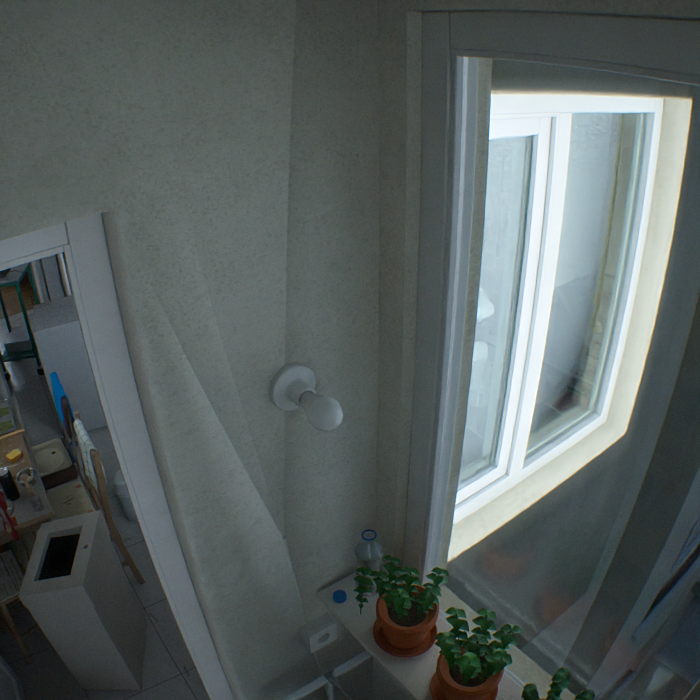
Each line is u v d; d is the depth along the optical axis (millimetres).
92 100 660
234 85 765
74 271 838
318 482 1211
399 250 1004
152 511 1109
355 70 866
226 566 1152
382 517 1363
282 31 768
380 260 1058
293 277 966
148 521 1113
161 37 674
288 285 966
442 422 1137
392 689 1691
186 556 1182
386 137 932
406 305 1048
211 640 1381
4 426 2715
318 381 1094
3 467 2213
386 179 969
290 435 1108
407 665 1166
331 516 1284
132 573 2841
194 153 776
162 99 715
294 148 866
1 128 604
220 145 794
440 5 735
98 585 1979
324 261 990
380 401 1209
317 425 961
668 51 532
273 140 840
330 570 1372
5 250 756
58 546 2211
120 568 2310
